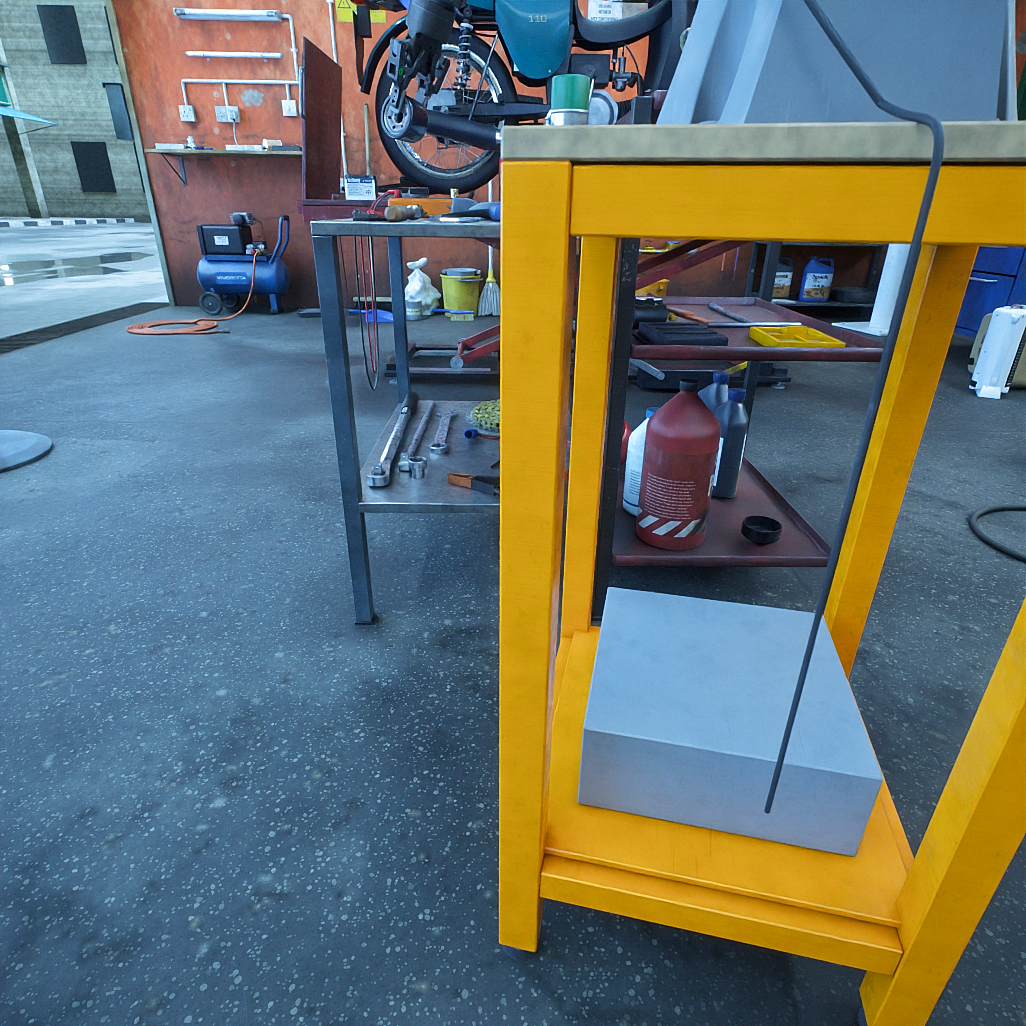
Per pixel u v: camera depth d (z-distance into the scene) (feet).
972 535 4.915
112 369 9.388
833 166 1.016
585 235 1.136
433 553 4.541
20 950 2.098
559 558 1.528
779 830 1.920
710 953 2.120
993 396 8.578
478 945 2.133
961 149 0.964
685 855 1.905
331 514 5.090
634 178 1.080
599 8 12.831
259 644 3.574
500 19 7.566
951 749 2.945
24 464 5.941
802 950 1.782
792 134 1.001
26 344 10.969
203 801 2.631
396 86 3.591
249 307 15.204
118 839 2.469
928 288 2.049
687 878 1.843
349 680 3.314
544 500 1.364
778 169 1.030
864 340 3.411
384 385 8.773
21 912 2.210
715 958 2.106
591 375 2.404
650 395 8.496
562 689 2.555
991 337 8.455
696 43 1.382
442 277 14.087
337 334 3.042
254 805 2.617
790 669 2.175
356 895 2.282
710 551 3.809
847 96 1.126
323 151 8.380
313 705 3.145
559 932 2.175
